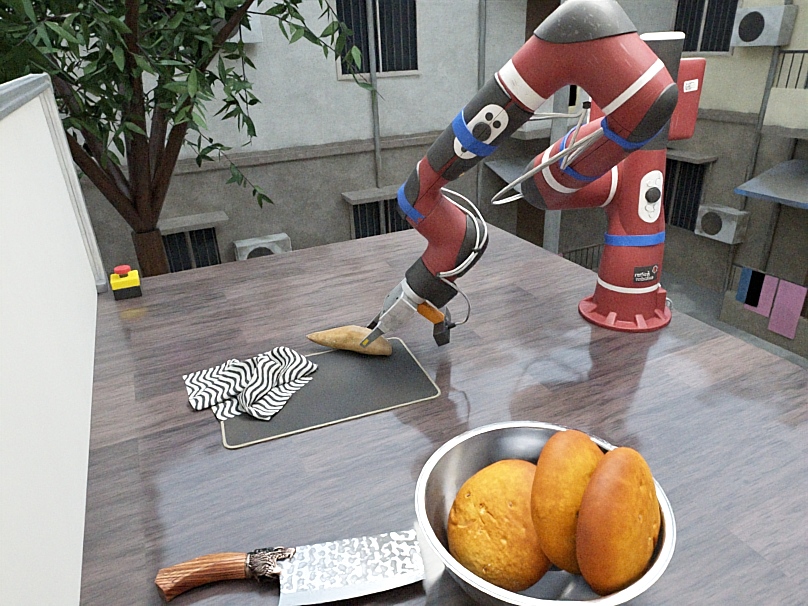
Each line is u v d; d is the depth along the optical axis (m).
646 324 1.295
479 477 0.744
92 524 0.835
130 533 0.816
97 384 1.180
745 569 0.725
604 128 0.911
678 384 1.099
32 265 0.899
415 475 0.899
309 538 0.794
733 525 0.788
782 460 0.900
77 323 1.176
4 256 0.751
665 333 1.282
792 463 0.894
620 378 1.125
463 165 1.000
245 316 1.445
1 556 0.511
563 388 1.101
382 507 0.841
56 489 0.733
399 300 1.132
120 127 4.159
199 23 4.450
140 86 4.227
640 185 1.213
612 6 0.829
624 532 0.572
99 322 1.446
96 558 0.779
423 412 1.048
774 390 1.070
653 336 1.272
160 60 4.348
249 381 1.108
